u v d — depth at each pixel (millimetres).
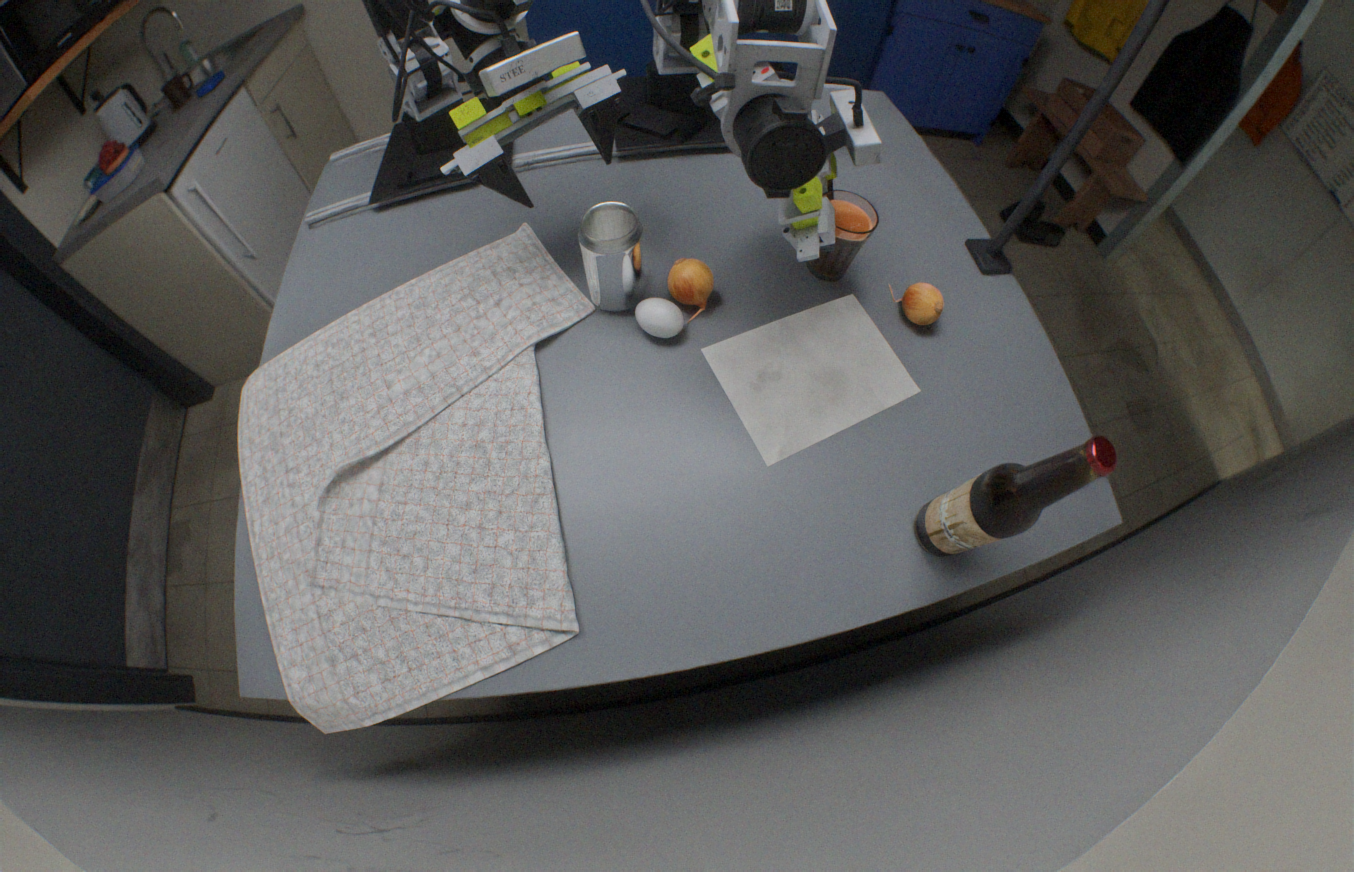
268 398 482
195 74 963
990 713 404
